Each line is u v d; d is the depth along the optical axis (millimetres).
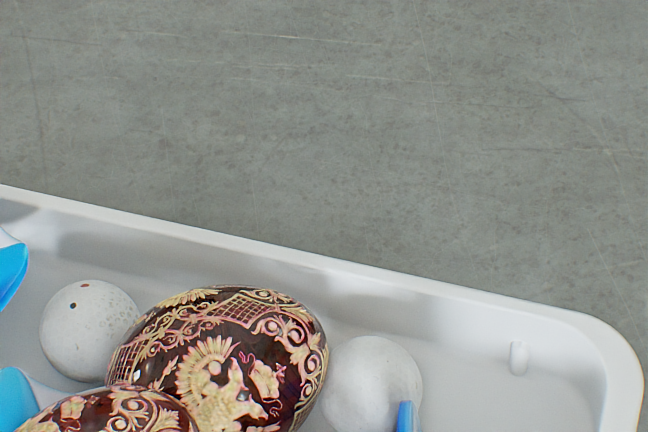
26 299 794
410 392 720
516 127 1176
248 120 1190
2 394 731
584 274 1114
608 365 713
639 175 1151
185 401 688
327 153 1172
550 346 743
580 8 1227
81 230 775
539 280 1113
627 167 1155
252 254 751
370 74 1205
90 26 1240
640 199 1141
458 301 735
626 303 1101
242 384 689
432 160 1165
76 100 1206
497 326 742
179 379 689
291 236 1139
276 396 695
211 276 775
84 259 795
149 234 761
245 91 1203
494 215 1140
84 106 1203
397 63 1209
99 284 751
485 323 743
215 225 1147
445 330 756
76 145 1186
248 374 690
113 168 1174
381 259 1127
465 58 1209
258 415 693
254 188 1160
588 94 1188
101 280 797
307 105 1194
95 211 765
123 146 1183
